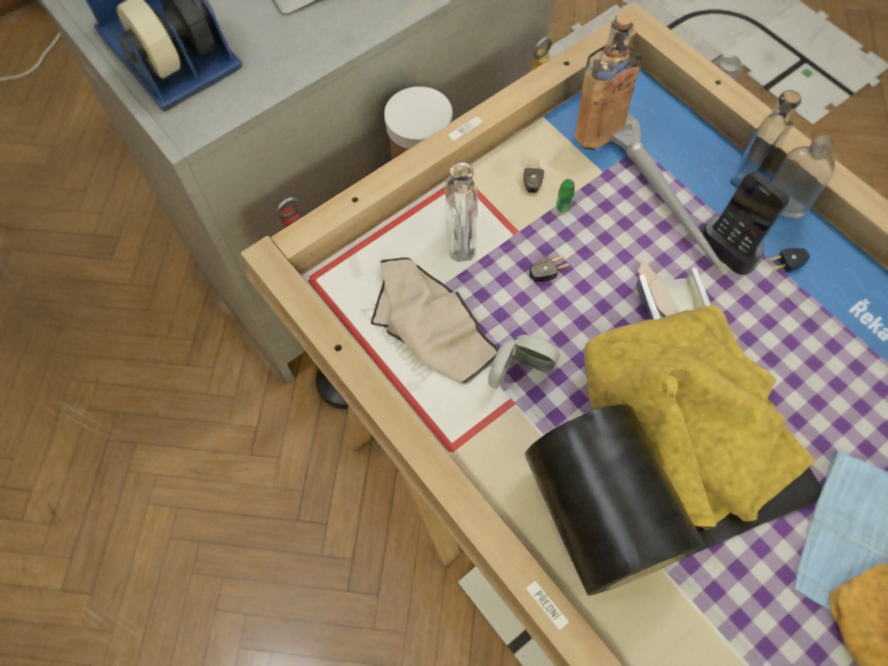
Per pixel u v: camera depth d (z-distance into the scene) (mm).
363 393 877
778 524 848
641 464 758
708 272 984
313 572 1490
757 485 832
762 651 794
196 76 1031
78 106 1995
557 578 828
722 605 814
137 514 1543
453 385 924
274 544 1514
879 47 2036
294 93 1038
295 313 922
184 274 1777
